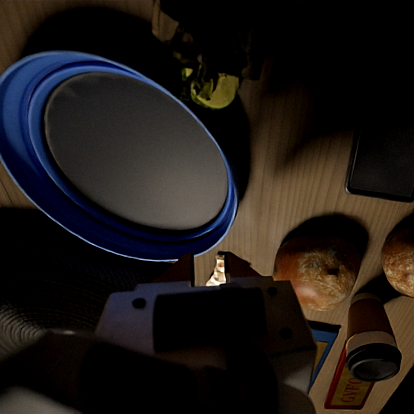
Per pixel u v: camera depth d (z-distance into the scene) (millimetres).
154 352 139
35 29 210
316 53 230
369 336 332
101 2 203
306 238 320
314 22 218
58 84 227
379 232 342
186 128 254
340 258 309
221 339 152
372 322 348
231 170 249
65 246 300
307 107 254
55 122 245
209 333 148
